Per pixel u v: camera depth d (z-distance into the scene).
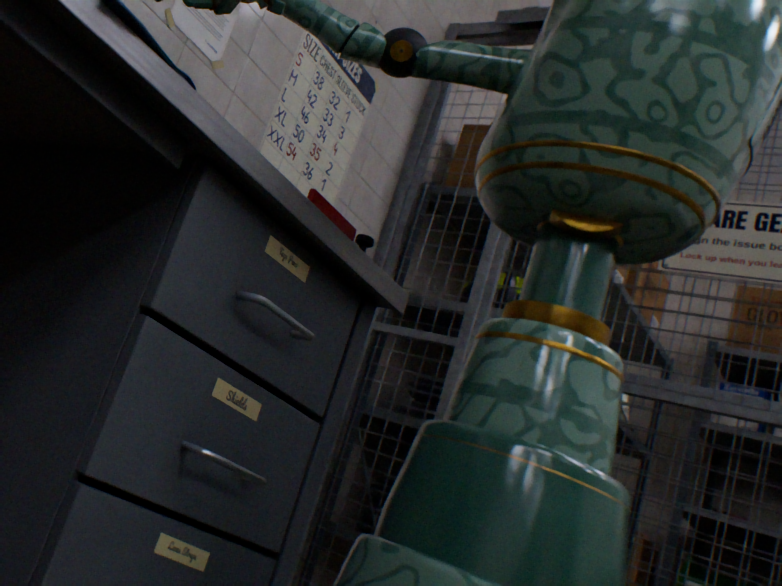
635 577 3.325
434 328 2.884
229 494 1.120
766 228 1.992
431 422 1.092
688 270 2.057
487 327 1.122
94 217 1.131
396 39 1.559
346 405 2.562
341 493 2.700
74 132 1.171
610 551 0.951
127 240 1.069
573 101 1.078
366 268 1.241
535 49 1.173
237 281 1.099
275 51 2.304
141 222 1.067
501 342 1.084
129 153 1.144
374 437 2.815
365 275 1.241
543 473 0.967
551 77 1.102
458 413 1.083
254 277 1.122
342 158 2.560
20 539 0.959
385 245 2.713
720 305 3.942
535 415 1.015
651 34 1.049
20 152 1.317
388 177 2.751
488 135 1.197
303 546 2.453
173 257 1.013
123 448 0.980
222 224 1.070
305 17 1.626
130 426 0.985
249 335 1.124
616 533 0.963
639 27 1.055
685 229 1.073
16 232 1.229
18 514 0.978
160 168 1.090
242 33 2.206
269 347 1.156
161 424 1.021
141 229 1.061
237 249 1.094
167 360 1.020
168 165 1.024
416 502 1.026
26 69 1.030
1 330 1.149
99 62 0.924
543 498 0.955
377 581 0.987
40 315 1.111
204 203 1.044
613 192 1.056
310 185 2.458
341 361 1.288
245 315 1.115
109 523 0.974
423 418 2.405
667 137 1.033
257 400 1.146
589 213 1.098
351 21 1.603
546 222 1.162
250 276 1.116
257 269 1.125
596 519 0.953
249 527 1.155
